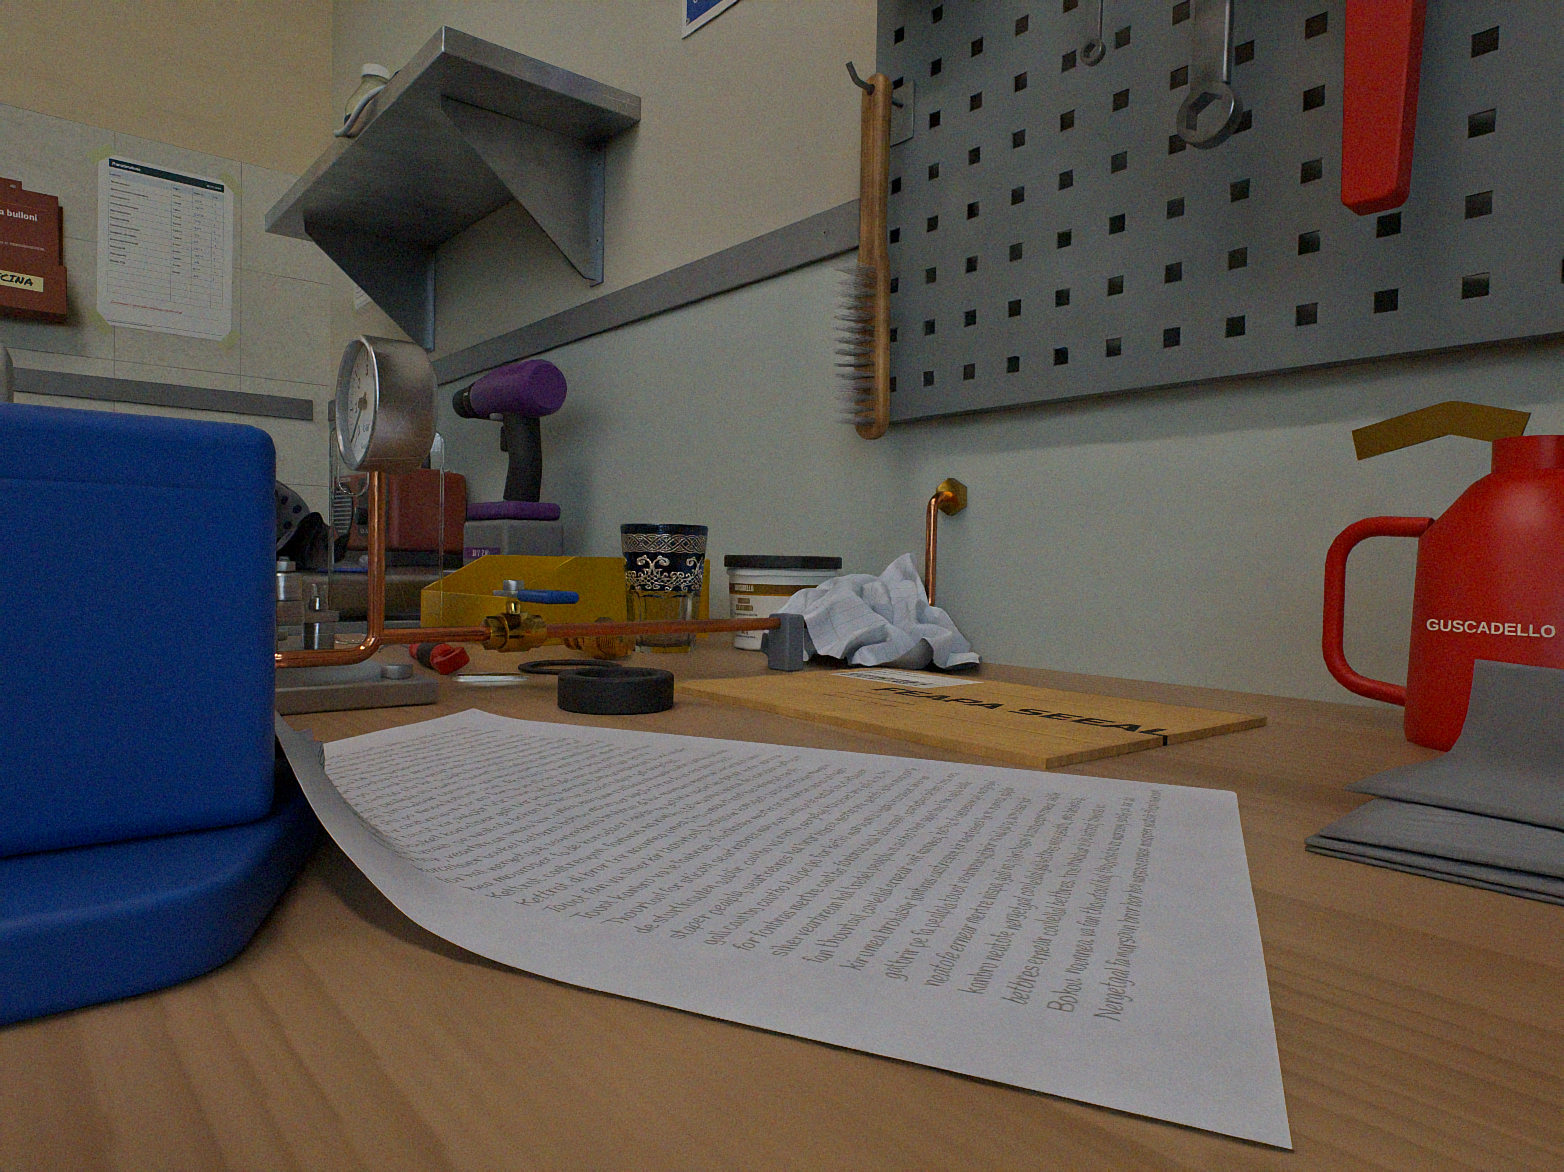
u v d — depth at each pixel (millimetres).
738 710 461
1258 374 555
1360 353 507
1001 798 295
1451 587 389
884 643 626
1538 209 450
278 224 1437
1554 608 364
